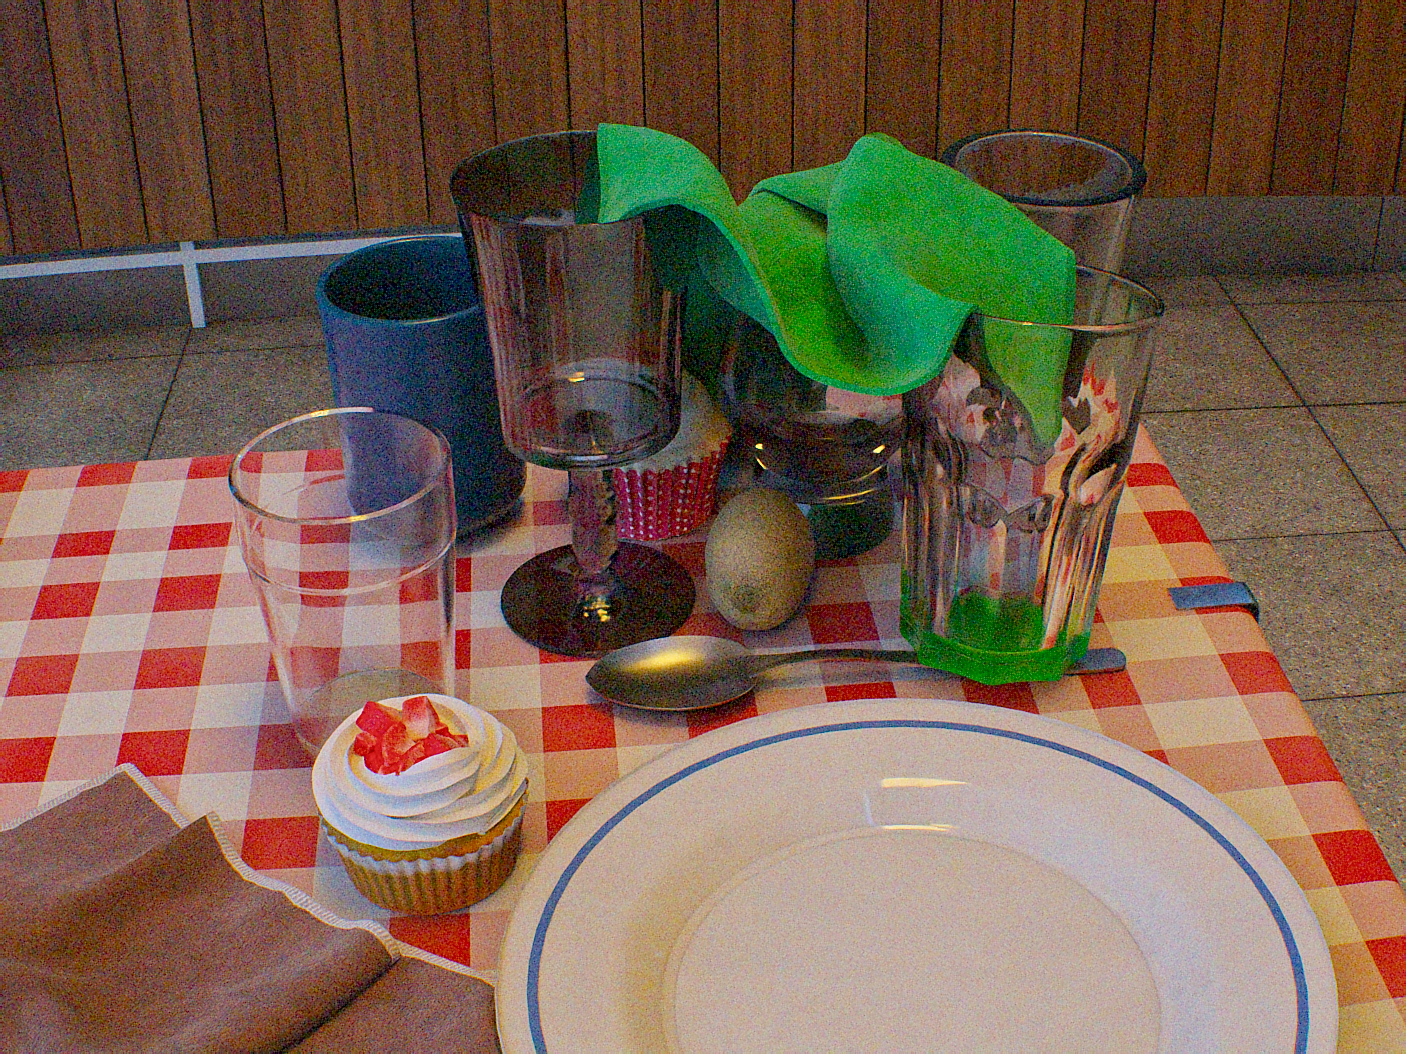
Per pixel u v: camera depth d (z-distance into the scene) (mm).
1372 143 2572
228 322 2611
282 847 590
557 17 2389
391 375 683
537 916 535
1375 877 569
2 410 2407
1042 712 645
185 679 666
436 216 2525
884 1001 523
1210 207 2645
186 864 570
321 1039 518
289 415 2377
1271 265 2703
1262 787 608
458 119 2453
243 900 565
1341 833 588
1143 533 740
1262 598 2008
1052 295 657
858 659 654
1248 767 617
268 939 550
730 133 2496
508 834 561
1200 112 2529
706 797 582
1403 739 1795
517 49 2407
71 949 536
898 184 657
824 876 567
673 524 739
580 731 640
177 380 2465
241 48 2370
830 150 2522
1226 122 2541
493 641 685
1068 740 599
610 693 651
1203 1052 492
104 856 581
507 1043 493
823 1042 510
